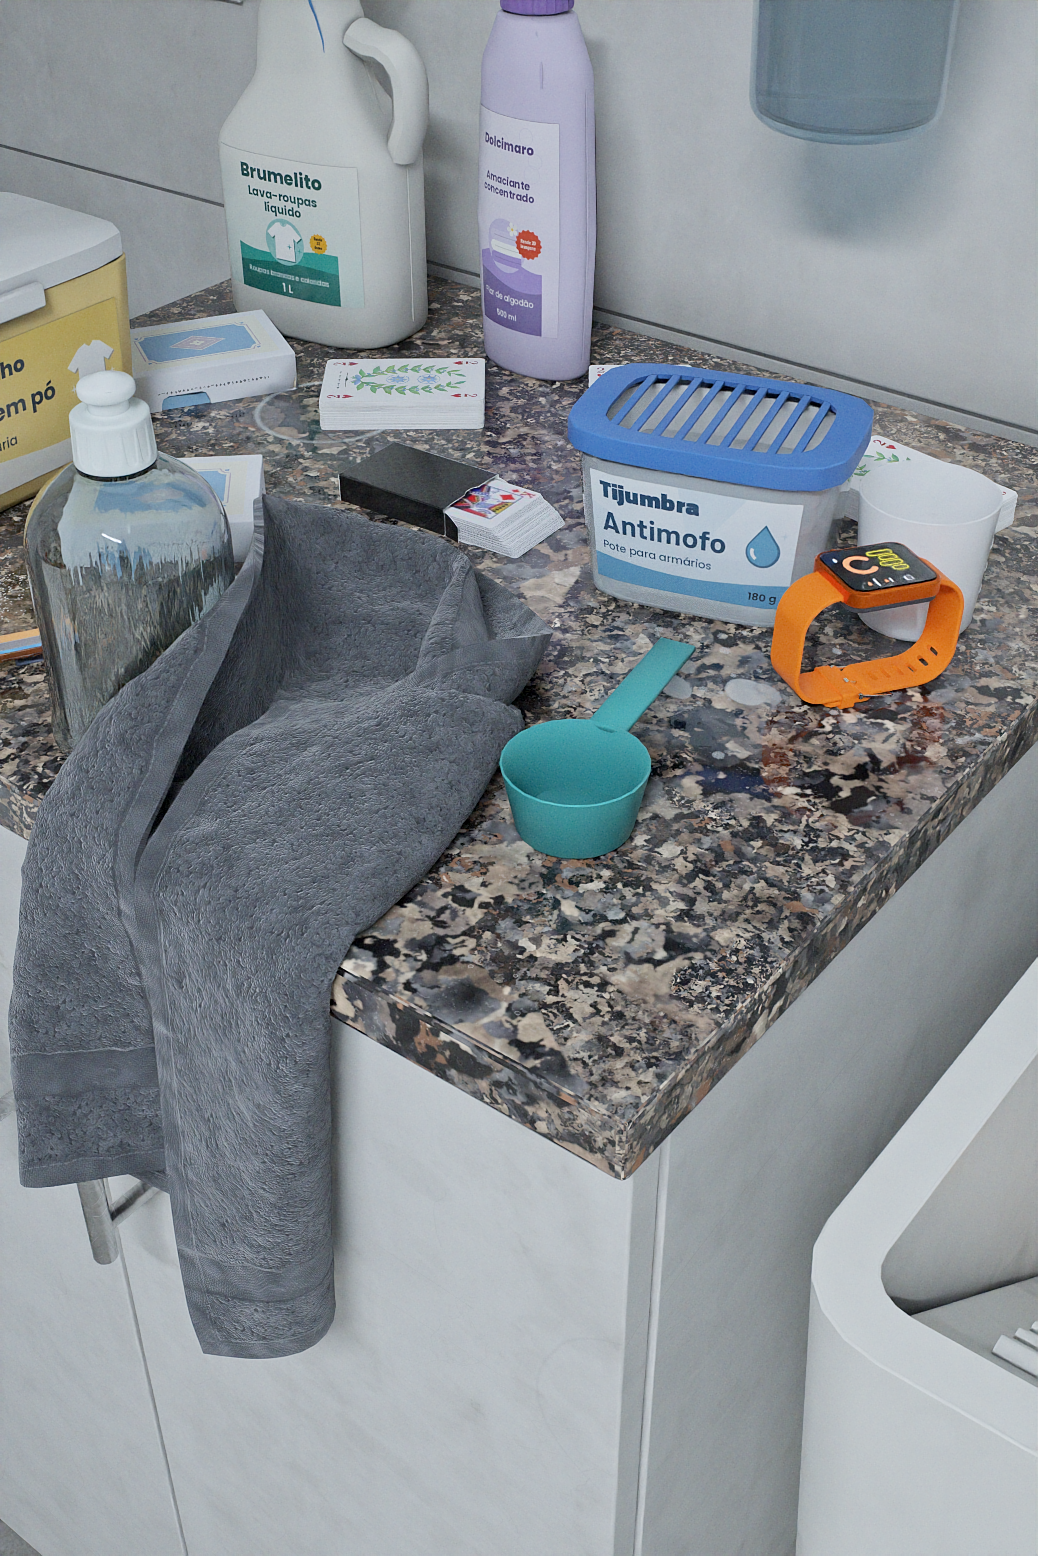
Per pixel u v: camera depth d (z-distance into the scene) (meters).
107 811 0.674
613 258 1.086
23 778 0.714
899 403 1.010
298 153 1.001
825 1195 0.789
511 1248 0.670
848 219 0.975
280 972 0.627
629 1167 0.577
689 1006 0.606
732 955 0.626
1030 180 0.901
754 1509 0.896
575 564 0.851
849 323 1.006
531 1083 0.584
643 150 1.036
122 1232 0.899
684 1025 0.598
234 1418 0.926
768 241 1.013
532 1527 0.772
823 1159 0.766
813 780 0.709
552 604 0.821
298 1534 0.949
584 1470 0.718
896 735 0.734
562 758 0.698
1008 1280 0.732
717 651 0.787
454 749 0.677
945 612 0.754
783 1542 0.977
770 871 0.664
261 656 0.723
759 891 0.654
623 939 0.633
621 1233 0.620
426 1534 0.845
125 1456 1.065
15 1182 0.960
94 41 1.278
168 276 1.350
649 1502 0.747
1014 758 0.758
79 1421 1.087
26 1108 0.719
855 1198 0.589
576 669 0.776
